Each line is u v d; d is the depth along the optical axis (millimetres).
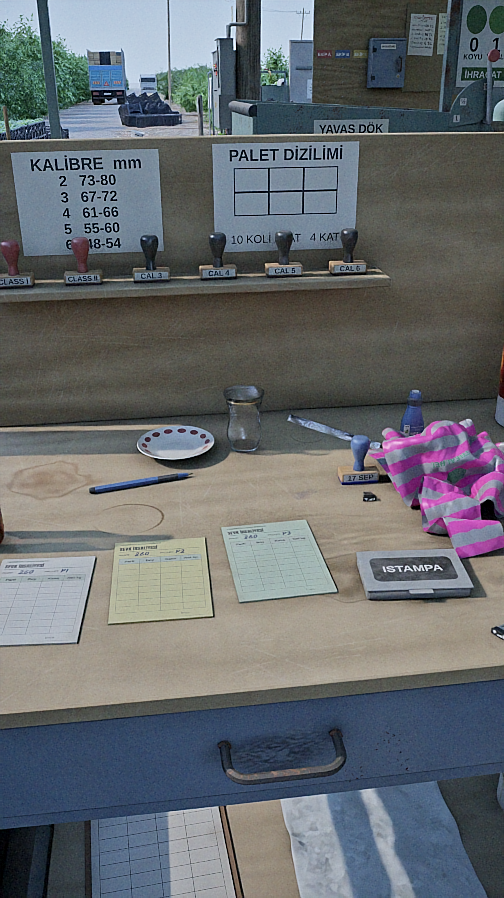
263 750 741
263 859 1168
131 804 758
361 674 687
